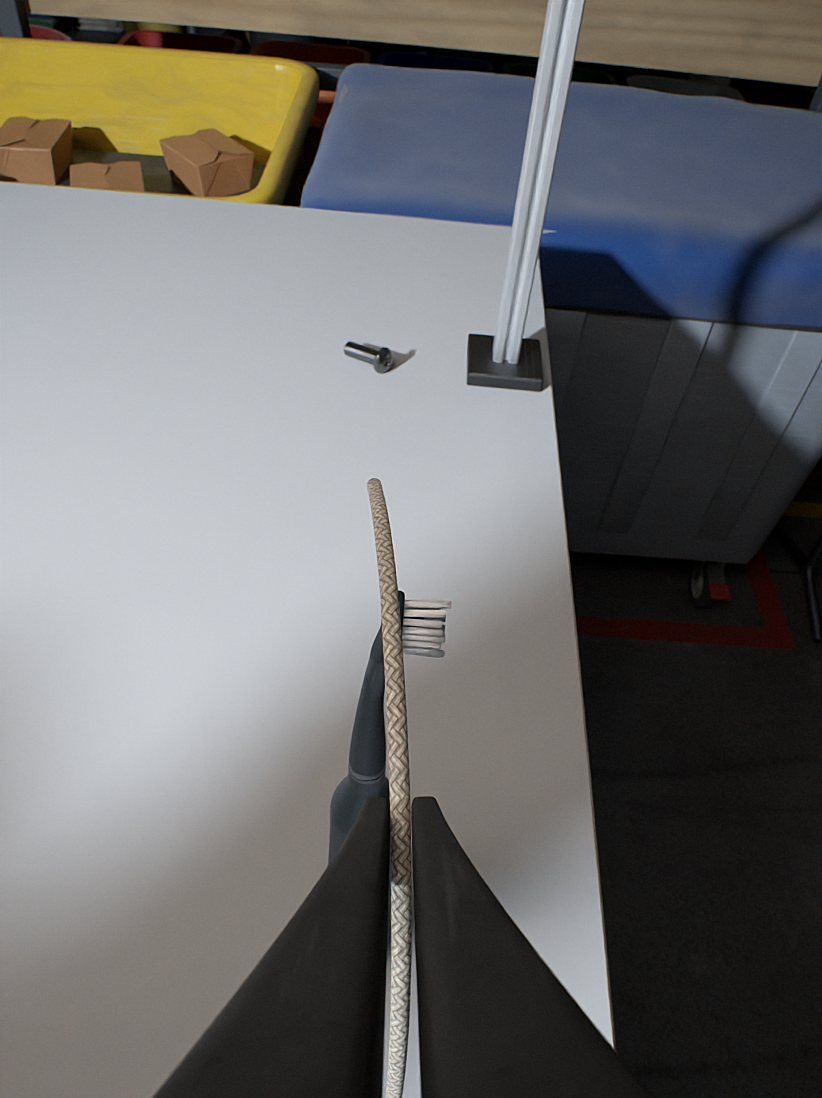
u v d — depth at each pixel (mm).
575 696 458
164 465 560
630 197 1132
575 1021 60
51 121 1392
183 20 1438
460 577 511
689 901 1252
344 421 607
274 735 427
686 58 1459
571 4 474
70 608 472
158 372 631
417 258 785
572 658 475
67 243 757
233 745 421
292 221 818
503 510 555
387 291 739
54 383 613
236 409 608
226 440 583
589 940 368
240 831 390
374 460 580
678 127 1345
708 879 1278
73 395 605
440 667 464
